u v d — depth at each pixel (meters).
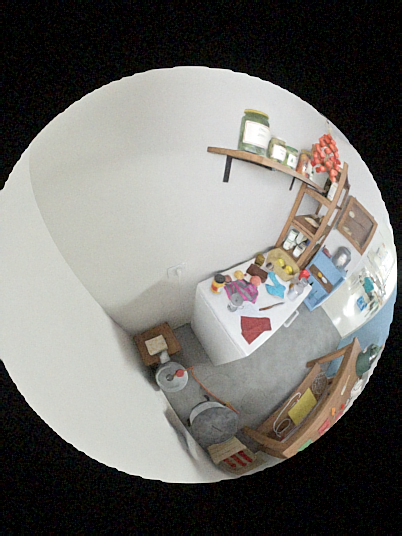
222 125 0.306
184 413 0.930
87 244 0.419
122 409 0.301
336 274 1.321
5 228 0.074
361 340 0.678
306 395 0.765
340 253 1.066
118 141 0.237
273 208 0.831
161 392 1.013
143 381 0.746
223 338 0.827
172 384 0.839
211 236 0.743
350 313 1.614
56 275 0.310
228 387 1.123
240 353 0.688
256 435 0.540
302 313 1.693
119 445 0.126
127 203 0.405
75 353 0.265
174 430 0.551
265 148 0.275
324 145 0.179
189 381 1.165
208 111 0.246
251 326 0.728
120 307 0.778
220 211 0.640
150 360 0.955
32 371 0.080
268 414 0.849
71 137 0.139
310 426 0.219
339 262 1.098
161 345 0.986
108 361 0.451
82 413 0.132
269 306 0.807
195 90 0.158
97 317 0.565
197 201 0.539
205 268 0.943
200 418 0.610
